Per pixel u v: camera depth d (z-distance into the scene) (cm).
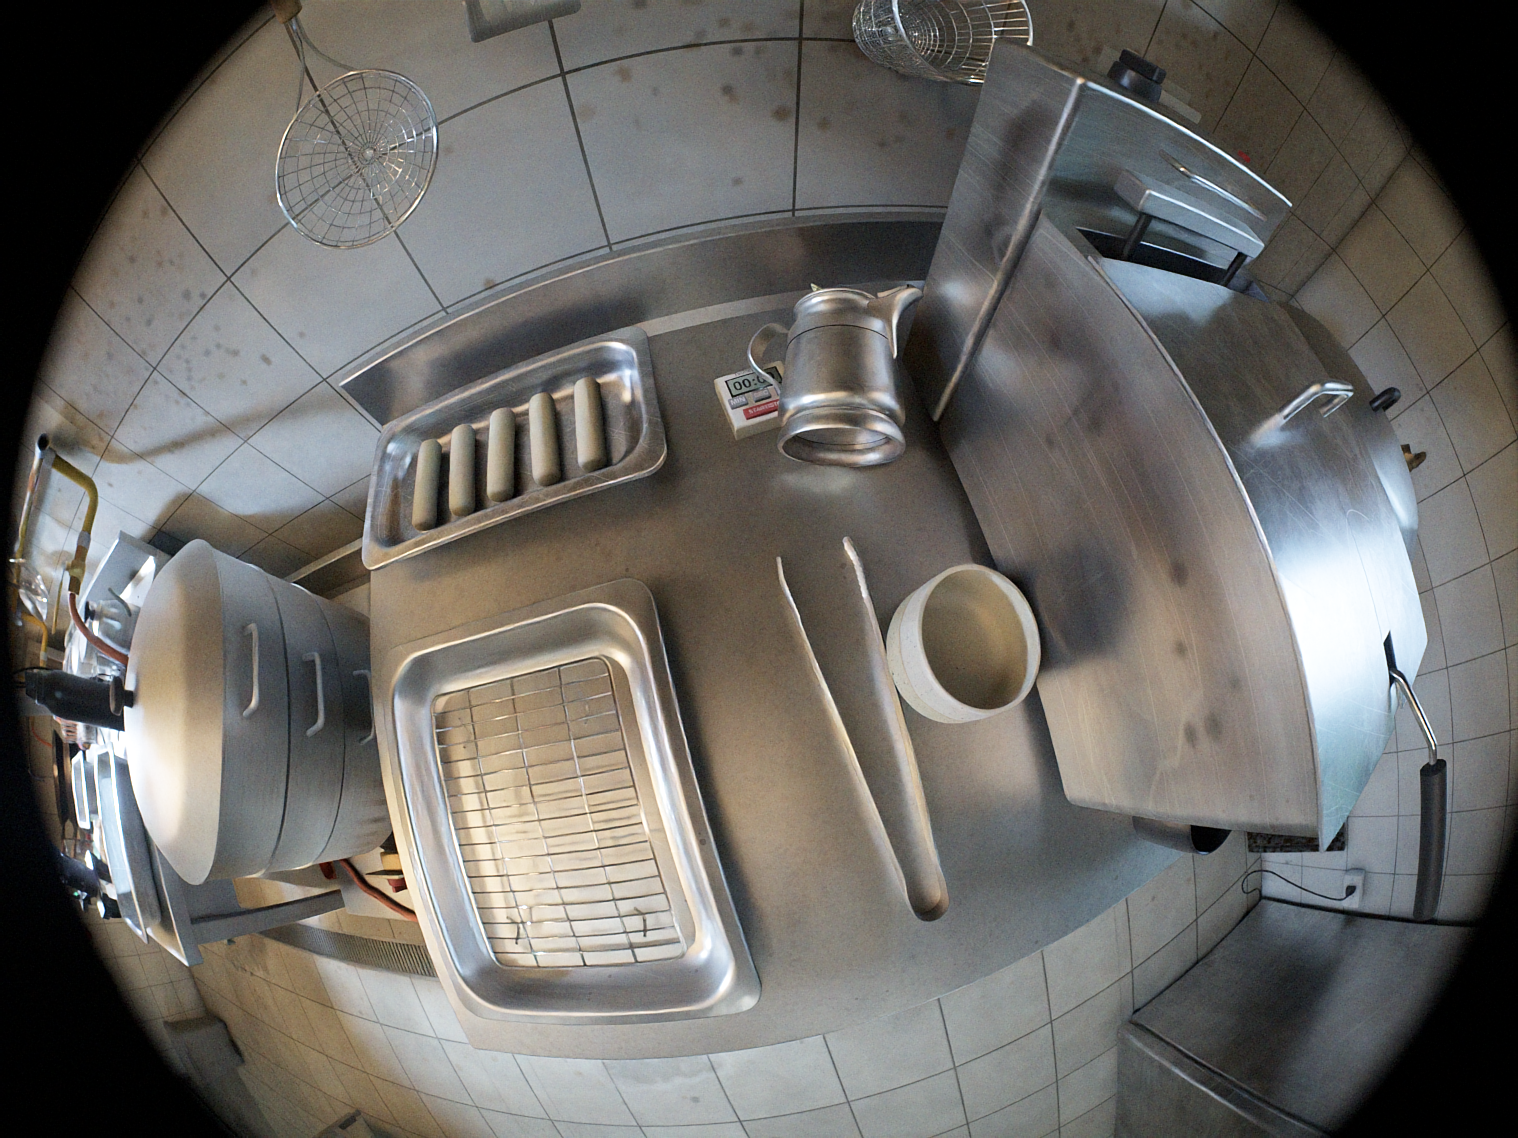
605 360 40.3
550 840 30.4
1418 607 11.0
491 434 37.7
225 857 16.2
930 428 41.0
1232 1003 49.8
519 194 28.7
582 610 31.9
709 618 35.7
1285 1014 31.7
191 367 18.6
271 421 33.9
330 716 33.4
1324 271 38.8
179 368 17.2
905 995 27.2
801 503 38.5
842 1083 74.6
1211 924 81.4
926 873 30.4
